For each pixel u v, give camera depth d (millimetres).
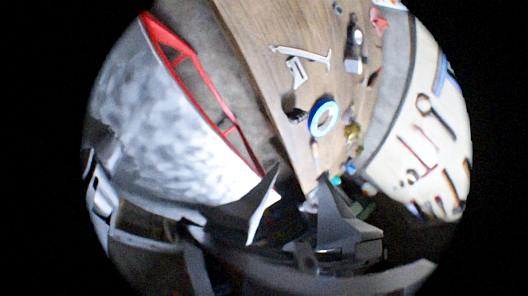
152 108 90
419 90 170
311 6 87
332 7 87
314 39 149
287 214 2512
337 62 209
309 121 298
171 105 107
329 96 280
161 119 108
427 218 230
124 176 91
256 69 159
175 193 201
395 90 314
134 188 119
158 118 104
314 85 234
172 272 743
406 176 415
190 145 162
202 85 723
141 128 91
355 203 1091
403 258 453
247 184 319
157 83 76
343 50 187
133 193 120
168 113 111
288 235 2226
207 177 227
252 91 992
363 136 712
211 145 186
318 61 191
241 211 54
